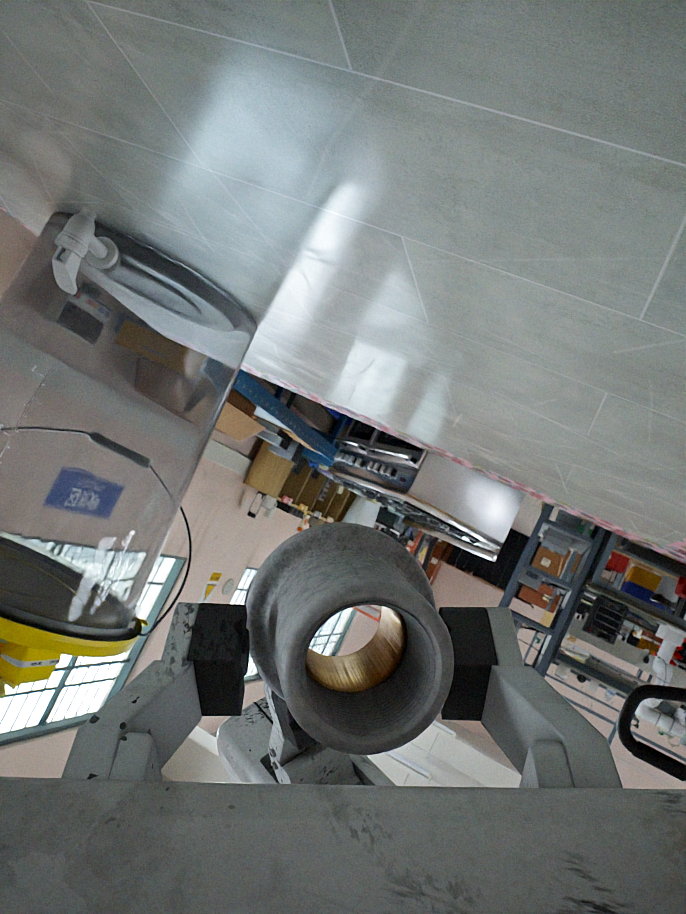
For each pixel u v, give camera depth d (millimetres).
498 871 100
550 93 237
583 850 102
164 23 306
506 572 11767
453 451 1035
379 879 99
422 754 9635
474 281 417
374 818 106
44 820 105
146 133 433
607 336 403
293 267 554
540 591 9750
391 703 145
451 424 853
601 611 4650
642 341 388
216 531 5106
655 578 7507
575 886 98
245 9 270
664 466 599
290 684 132
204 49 311
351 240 445
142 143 452
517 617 4666
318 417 5960
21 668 673
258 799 109
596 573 4565
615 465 673
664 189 257
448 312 488
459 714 150
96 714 130
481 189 316
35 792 110
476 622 150
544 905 96
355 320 615
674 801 108
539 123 255
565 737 126
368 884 98
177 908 96
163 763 143
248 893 97
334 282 542
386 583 135
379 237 420
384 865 100
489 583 11766
